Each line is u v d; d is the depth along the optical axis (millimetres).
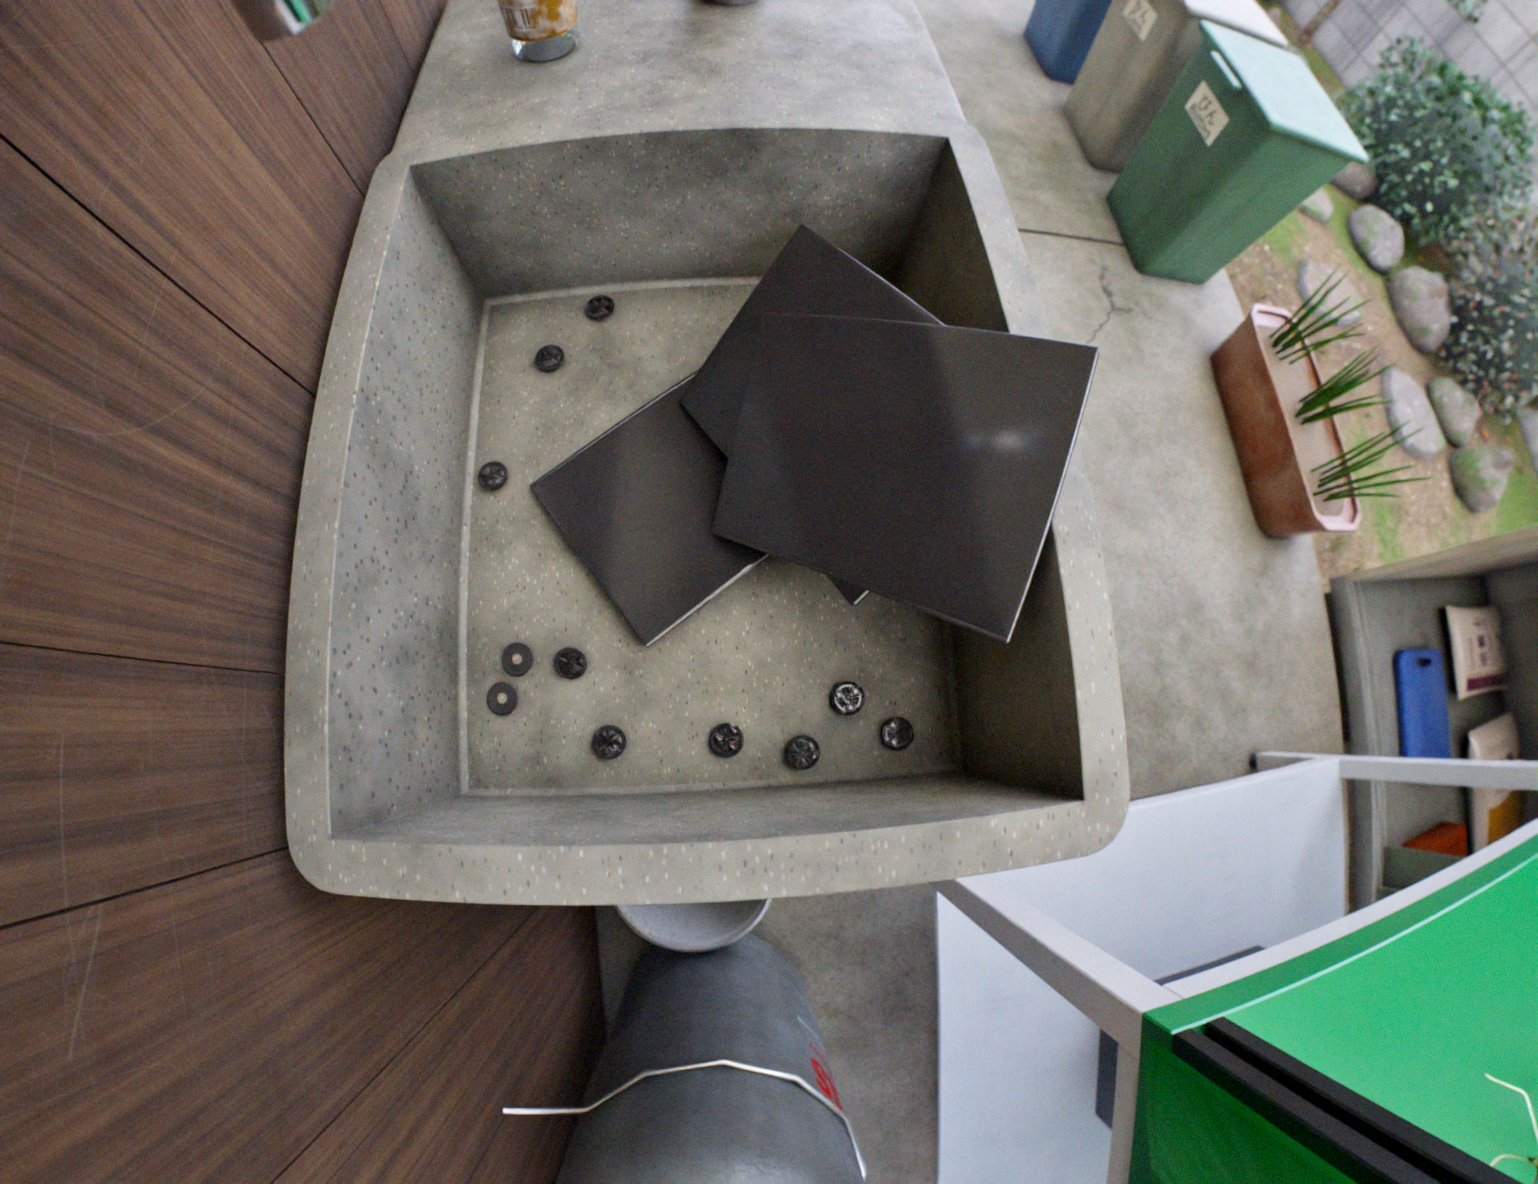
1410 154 1468
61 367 144
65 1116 109
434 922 416
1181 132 921
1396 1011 236
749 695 434
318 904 284
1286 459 977
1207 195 916
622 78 353
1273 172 804
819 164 367
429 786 369
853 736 430
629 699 432
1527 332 1217
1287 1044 236
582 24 368
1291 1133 152
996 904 506
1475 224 1292
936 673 438
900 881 257
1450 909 247
